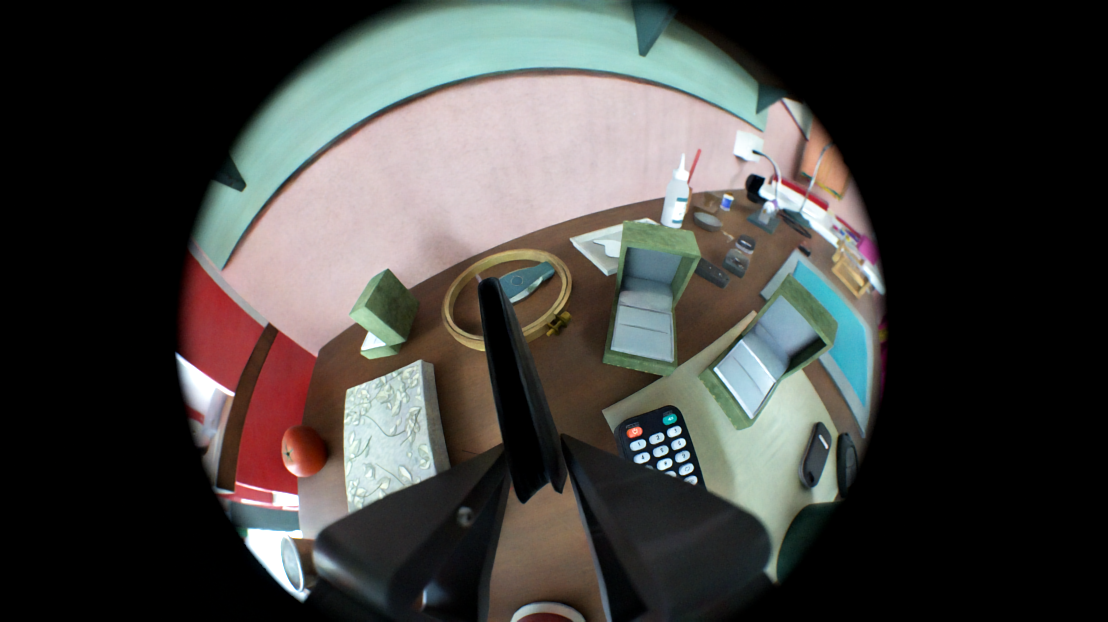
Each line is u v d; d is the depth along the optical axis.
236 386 0.090
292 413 0.181
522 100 0.159
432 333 0.223
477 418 0.154
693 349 0.148
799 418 0.075
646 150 0.258
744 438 0.092
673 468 0.087
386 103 0.098
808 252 0.162
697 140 0.250
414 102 0.118
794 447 0.065
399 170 0.174
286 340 0.215
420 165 0.181
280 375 0.182
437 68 0.089
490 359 0.083
